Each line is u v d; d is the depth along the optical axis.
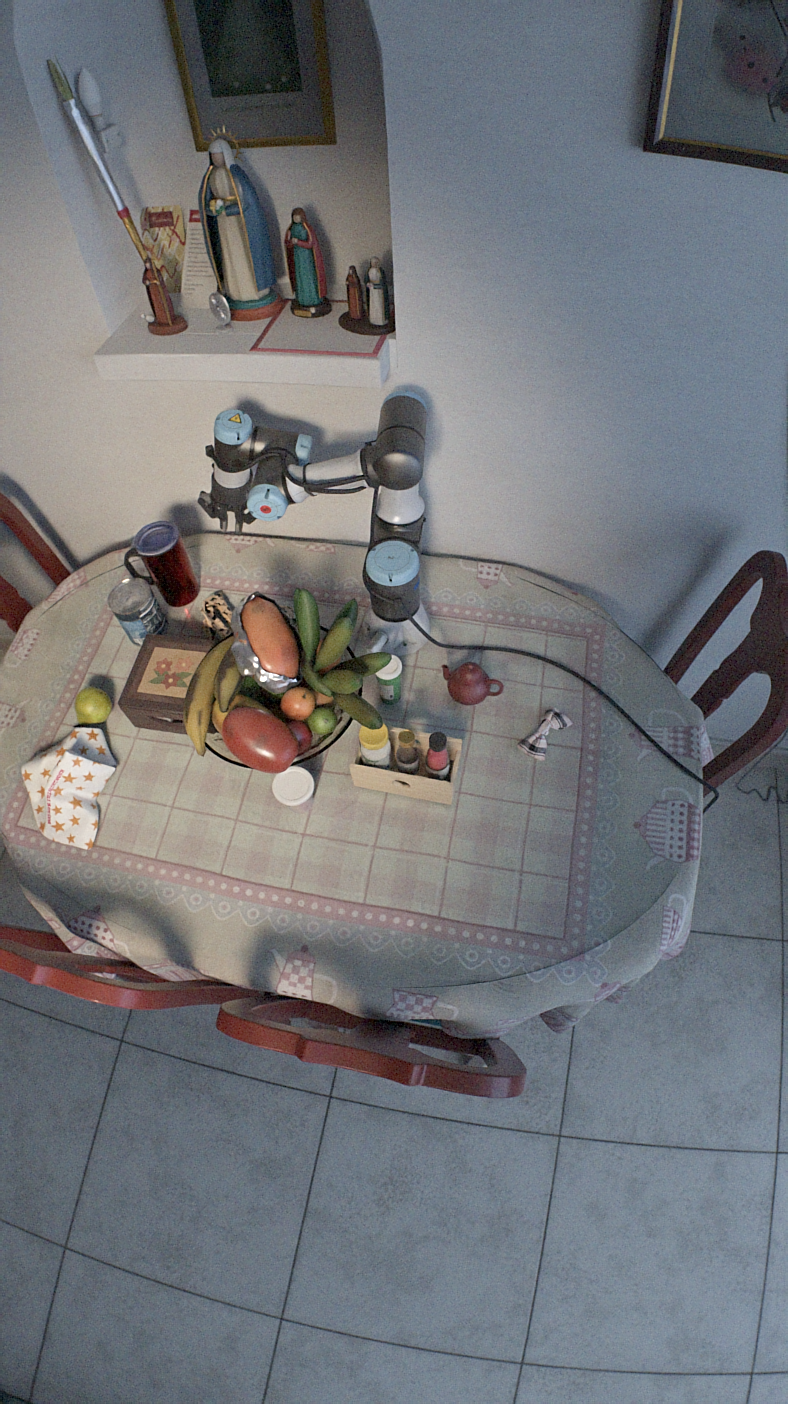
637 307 0.898
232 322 1.081
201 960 0.988
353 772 1.083
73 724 1.221
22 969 0.766
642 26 0.575
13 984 1.652
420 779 1.054
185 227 1.076
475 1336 1.204
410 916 1.027
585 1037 1.578
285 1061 1.564
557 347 0.986
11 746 1.198
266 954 0.995
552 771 1.152
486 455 1.202
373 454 0.965
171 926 1.019
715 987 1.624
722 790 1.921
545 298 0.918
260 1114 1.494
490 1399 1.118
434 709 1.222
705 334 0.908
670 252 0.814
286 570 1.405
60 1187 1.375
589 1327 1.201
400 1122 1.483
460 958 0.991
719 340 0.910
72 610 1.369
